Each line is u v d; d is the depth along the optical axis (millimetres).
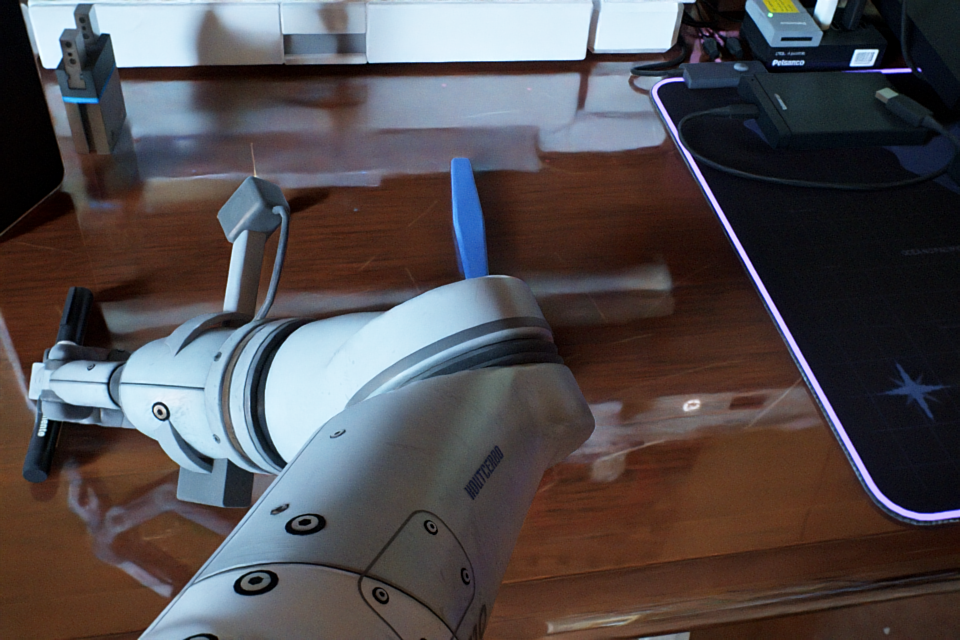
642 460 496
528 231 617
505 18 723
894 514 480
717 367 546
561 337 553
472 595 217
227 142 659
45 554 434
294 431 335
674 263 605
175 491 462
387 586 193
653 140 699
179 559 437
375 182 640
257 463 363
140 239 584
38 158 586
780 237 625
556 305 571
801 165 683
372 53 725
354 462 227
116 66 644
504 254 599
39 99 571
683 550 460
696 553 459
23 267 560
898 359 555
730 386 536
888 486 491
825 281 598
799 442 512
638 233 623
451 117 700
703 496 483
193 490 397
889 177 681
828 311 579
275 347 359
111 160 636
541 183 653
